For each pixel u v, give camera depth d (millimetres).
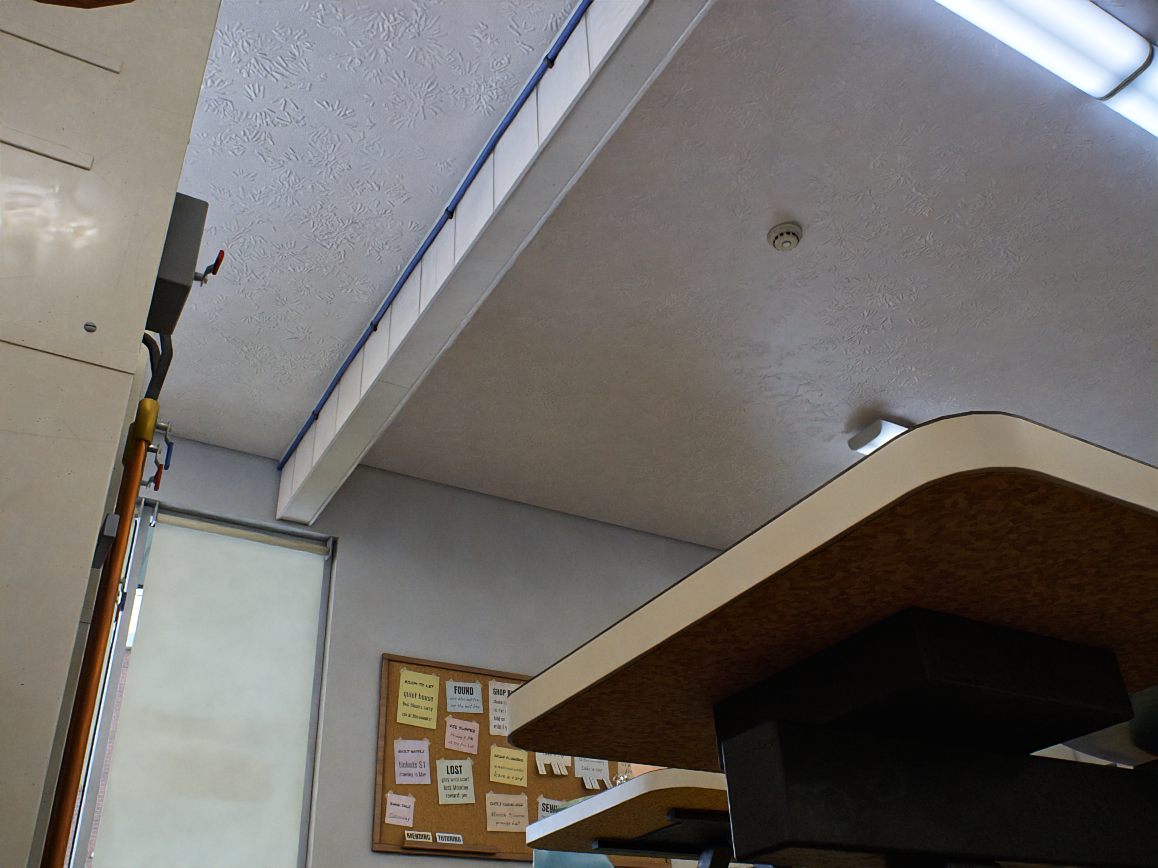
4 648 851
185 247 1496
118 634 4507
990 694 572
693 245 4195
